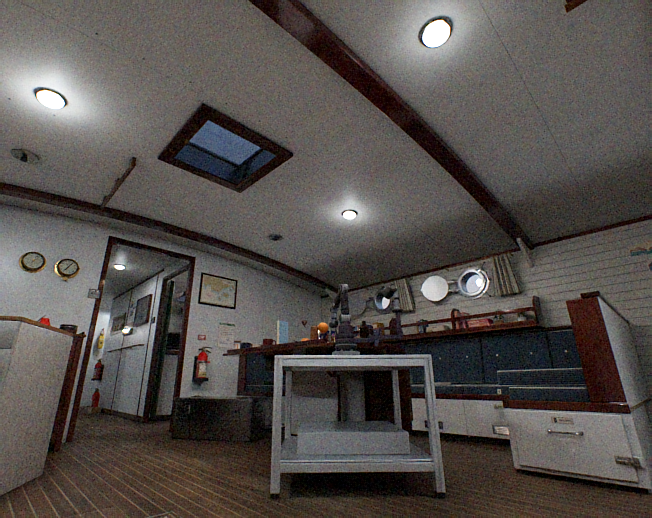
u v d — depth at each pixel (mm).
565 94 1912
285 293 5012
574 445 1753
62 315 3087
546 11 1503
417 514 1330
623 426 1642
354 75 1758
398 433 1713
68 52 1622
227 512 1356
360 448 1690
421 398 3251
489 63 1749
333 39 1574
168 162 2485
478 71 1794
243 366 4118
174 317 7413
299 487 1677
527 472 1906
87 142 2265
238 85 1870
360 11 1500
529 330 3227
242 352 2902
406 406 2600
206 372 3897
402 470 1545
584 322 1854
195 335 3915
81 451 2516
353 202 3068
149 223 3398
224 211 3282
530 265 3375
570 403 1814
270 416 3679
